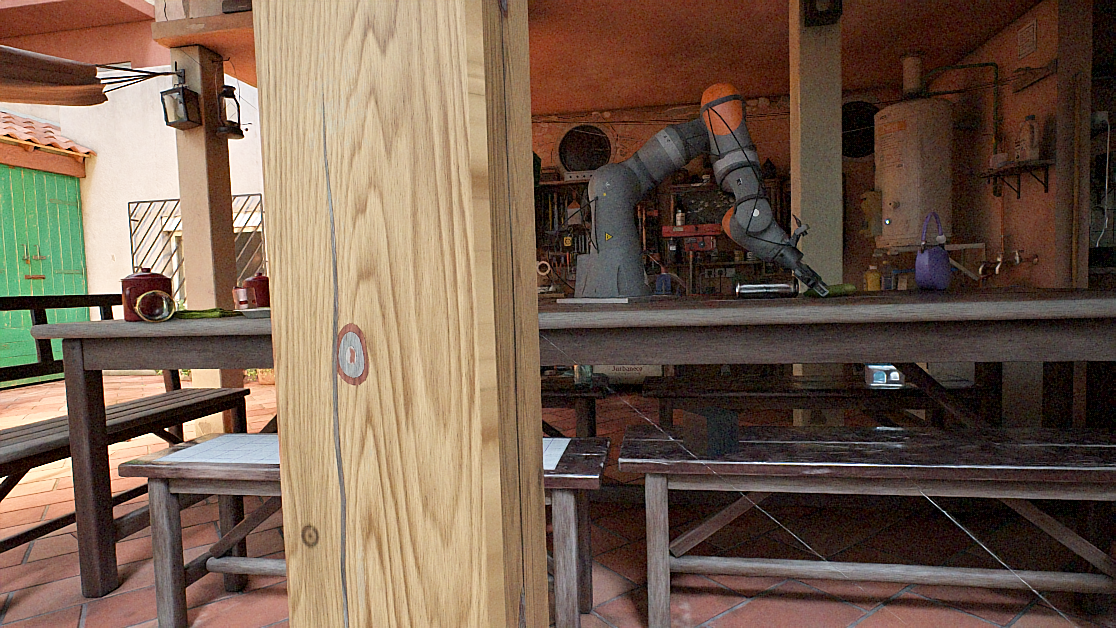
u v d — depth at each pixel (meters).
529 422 0.455
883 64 3.955
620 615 1.540
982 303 1.234
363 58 0.360
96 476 1.708
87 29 9.577
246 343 1.589
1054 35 3.001
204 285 3.361
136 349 1.648
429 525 0.371
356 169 0.365
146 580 1.815
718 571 1.505
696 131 1.920
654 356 1.408
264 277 2.365
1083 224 3.007
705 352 1.387
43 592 1.762
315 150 0.369
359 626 0.384
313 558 0.387
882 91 4.446
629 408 4.041
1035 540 1.886
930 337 1.303
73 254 6.512
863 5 3.071
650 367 4.484
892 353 1.318
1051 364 2.117
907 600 1.566
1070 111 2.987
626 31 3.298
